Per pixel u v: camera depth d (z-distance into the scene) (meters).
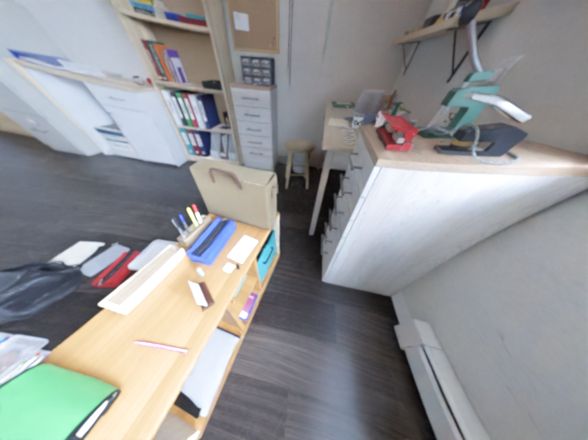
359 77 1.558
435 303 0.730
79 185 1.700
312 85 1.653
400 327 0.821
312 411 0.687
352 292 1.017
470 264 0.621
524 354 0.499
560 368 0.456
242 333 0.795
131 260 1.066
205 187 0.703
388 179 0.489
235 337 0.766
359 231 0.666
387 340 0.856
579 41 0.543
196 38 1.598
